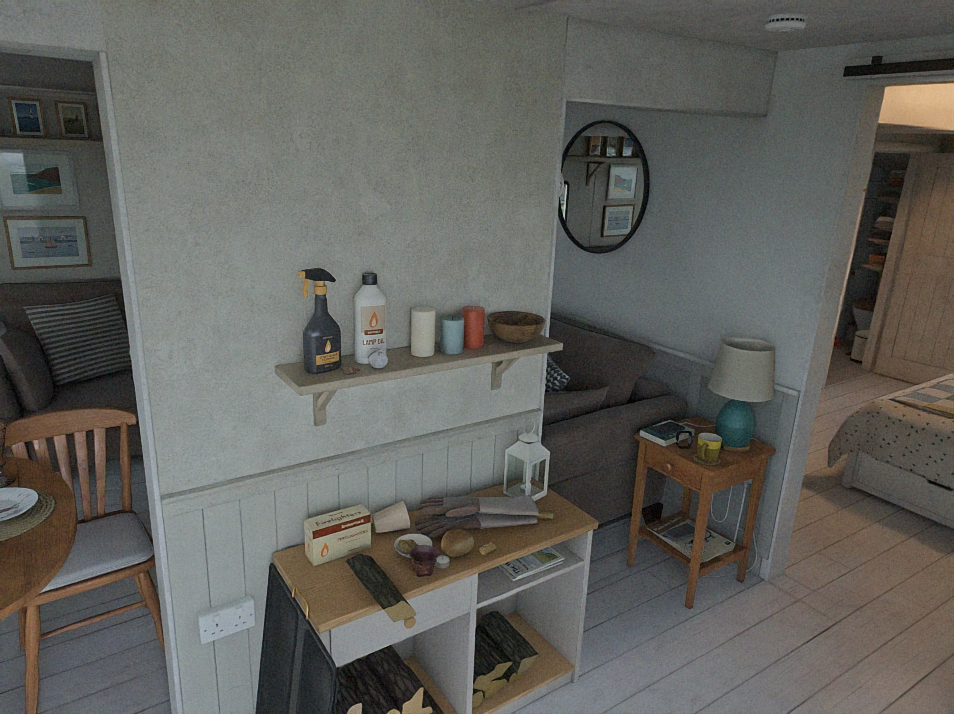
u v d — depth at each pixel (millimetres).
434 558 1830
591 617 2628
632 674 2357
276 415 1824
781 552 2893
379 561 1879
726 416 2651
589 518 2138
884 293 5599
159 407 1648
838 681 2376
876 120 2389
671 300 3115
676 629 2585
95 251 4047
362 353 1803
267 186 1648
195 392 1687
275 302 1737
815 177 2491
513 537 2018
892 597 2838
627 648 2476
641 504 2864
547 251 2199
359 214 1800
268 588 1912
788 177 2575
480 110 1919
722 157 2796
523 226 2116
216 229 1609
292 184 1680
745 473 2668
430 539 1947
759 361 2513
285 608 1805
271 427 1826
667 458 2680
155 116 1478
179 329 1625
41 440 2252
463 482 2258
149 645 2405
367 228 1824
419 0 1735
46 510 1836
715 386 2613
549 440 2582
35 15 1318
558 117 2078
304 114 1651
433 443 2134
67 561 2077
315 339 1697
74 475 3538
